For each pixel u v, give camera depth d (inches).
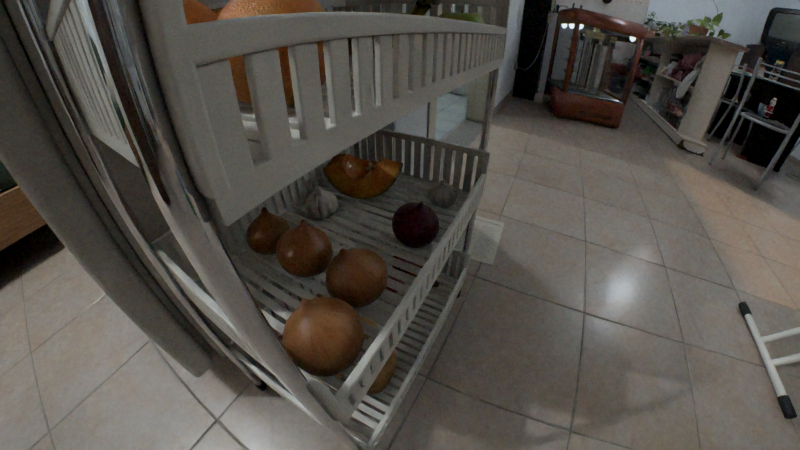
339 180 18.88
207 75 2.23
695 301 24.88
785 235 34.42
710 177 53.62
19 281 22.33
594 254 32.07
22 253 26.43
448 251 15.06
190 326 15.13
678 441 14.09
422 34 6.00
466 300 27.04
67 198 7.54
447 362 21.80
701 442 13.55
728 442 12.93
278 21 2.62
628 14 117.72
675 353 20.26
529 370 20.89
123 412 14.72
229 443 15.03
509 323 24.79
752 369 17.11
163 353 19.68
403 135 20.05
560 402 18.38
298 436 16.31
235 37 2.27
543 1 74.63
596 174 49.81
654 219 38.29
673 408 16.24
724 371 17.70
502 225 36.40
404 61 5.46
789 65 70.55
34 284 22.51
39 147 6.22
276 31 2.66
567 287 28.03
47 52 4.64
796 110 52.66
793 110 53.24
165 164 2.27
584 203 41.38
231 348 15.51
